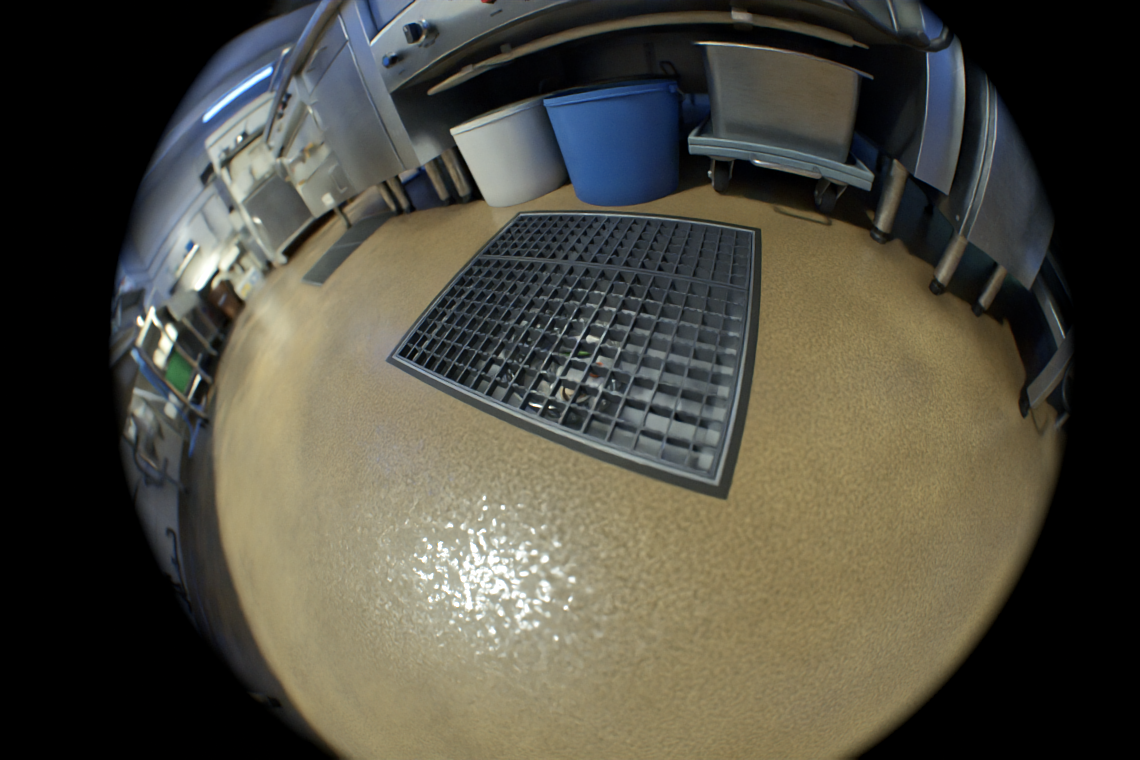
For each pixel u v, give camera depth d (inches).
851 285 13.47
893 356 10.24
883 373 9.97
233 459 15.43
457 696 5.29
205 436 21.61
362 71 13.38
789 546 7.49
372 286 25.15
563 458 11.44
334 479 12.42
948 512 4.83
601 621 7.40
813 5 3.98
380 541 10.02
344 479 12.34
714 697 4.57
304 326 25.91
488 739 3.76
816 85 9.63
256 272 88.65
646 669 5.95
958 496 4.86
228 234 69.35
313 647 5.20
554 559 9.07
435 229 29.29
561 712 4.99
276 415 17.38
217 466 15.48
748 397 11.26
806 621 5.47
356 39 9.71
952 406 7.33
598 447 11.43
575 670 6.24
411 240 29.53
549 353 14.89
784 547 7.53
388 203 37.00
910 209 17.76
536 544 9.50
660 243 18.65
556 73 34.36
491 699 5.35
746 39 20.71
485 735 3.92
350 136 21.20
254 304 58.63
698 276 17.00
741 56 10.64
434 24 9.87
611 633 7.06
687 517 9.15
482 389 21.28
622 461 10.88
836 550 6.71
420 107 19.75
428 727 3.66
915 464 7.05
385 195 35.75
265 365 24.46
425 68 13.70
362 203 68.46
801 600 6.08
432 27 10.11
